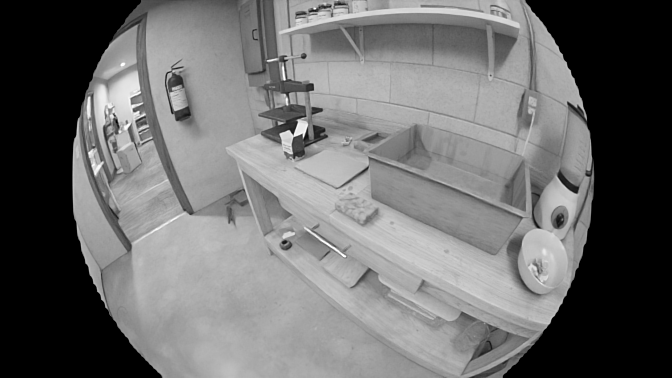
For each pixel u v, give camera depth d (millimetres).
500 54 515
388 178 529
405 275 468
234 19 1502
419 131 725
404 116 945
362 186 672
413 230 498
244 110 1992
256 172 831
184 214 1892
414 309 858
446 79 725
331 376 757
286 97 982
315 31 996
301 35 1141
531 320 213
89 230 920
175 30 1154
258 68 1370
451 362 585
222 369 724
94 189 976
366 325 845
